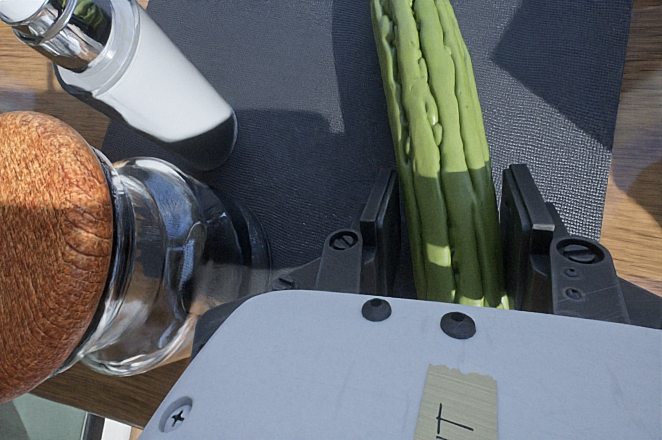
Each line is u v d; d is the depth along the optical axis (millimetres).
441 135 115
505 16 154
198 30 191
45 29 89
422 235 117
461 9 159
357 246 94
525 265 90
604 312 61
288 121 169
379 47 135
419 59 121
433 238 113
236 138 174
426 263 116
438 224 112
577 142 139
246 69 180
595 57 143
